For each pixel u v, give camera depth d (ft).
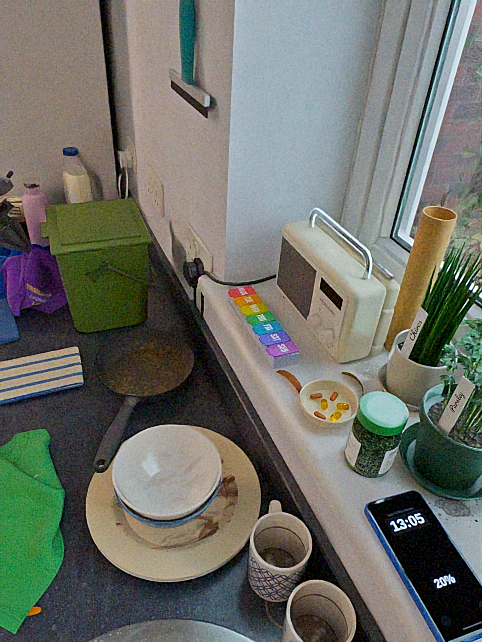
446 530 1.774
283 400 2.239
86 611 2.180
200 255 3.194
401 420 1.775
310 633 2.137
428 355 2.094
